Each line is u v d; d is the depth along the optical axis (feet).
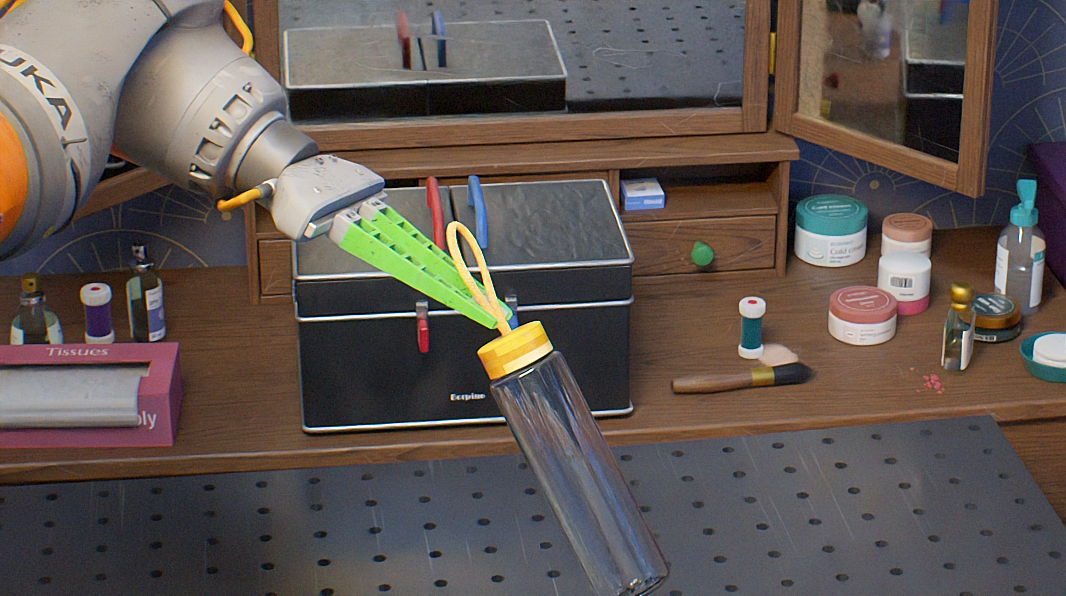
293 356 8.271
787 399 8.154
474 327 7.700
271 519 7.025
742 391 8.195
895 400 8.180
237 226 8.983
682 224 8.914
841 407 8.116
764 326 8.682
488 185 8.260
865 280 9.094
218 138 5.103
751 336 8.395
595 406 7.910
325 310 7.558
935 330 8.710
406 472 7.343
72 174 4.641
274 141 5.167
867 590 6.830
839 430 7.741
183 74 5.117
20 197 4.288
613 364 7.866
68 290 8.667
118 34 4.866
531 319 7.736
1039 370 8.339
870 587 6.846
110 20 4.867
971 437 7.731
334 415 7.704
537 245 7.802
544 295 7.715
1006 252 8.765
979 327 8.608
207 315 8.538
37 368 7.774
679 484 7.363
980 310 8.637
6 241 4.298
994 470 7.529
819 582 6.861
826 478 7.439
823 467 7.505
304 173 5.146
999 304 8.691
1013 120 9.569
